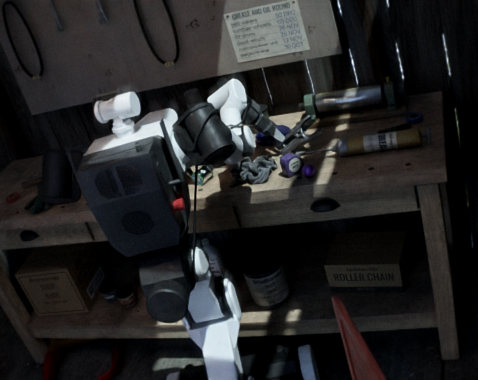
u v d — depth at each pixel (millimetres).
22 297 3656
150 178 1544
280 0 2335
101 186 1556
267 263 2492
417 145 2014
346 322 803
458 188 2665
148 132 1673
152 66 2627
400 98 2344
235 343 2155
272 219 2197
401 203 2028
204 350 2126
